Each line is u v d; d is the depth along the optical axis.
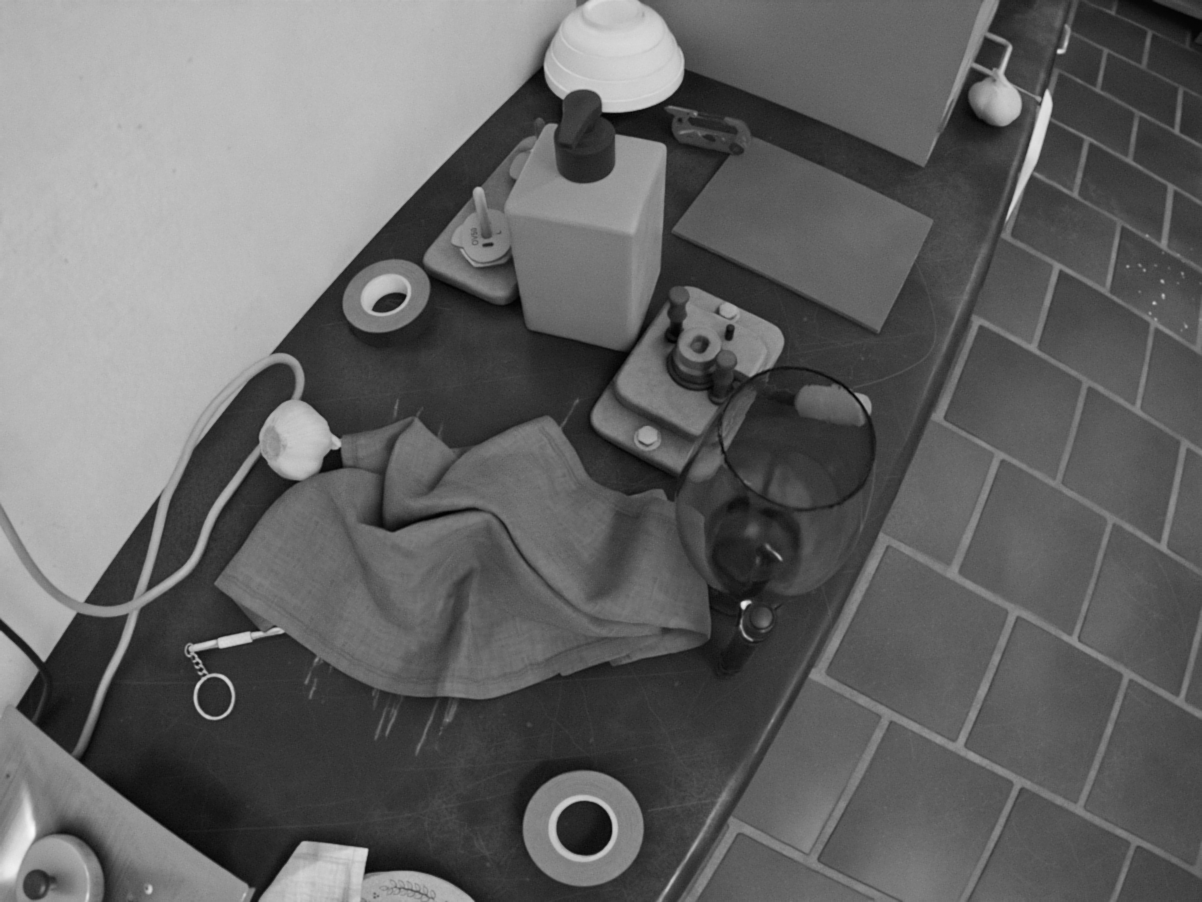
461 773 0.432
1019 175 0.626
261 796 0.426
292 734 0.443
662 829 0.415
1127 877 1.026
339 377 0.549
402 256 0.593
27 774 0.344
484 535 0.445
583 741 0.438
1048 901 1.025
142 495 0.499
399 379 0.546
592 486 0.500
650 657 0.458
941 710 1.183
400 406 0.536
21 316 0.347
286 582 0.474
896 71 0.557
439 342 0.557
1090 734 1.140
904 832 1.103
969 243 0.583
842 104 0.616
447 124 0.612
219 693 0.454
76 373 0.401
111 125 0.343
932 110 0.567
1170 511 1.305
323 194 0.527
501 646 0.462
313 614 0.471
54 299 0.363
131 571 0.490
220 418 0.539
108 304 0.401
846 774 1.151
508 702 0.450
